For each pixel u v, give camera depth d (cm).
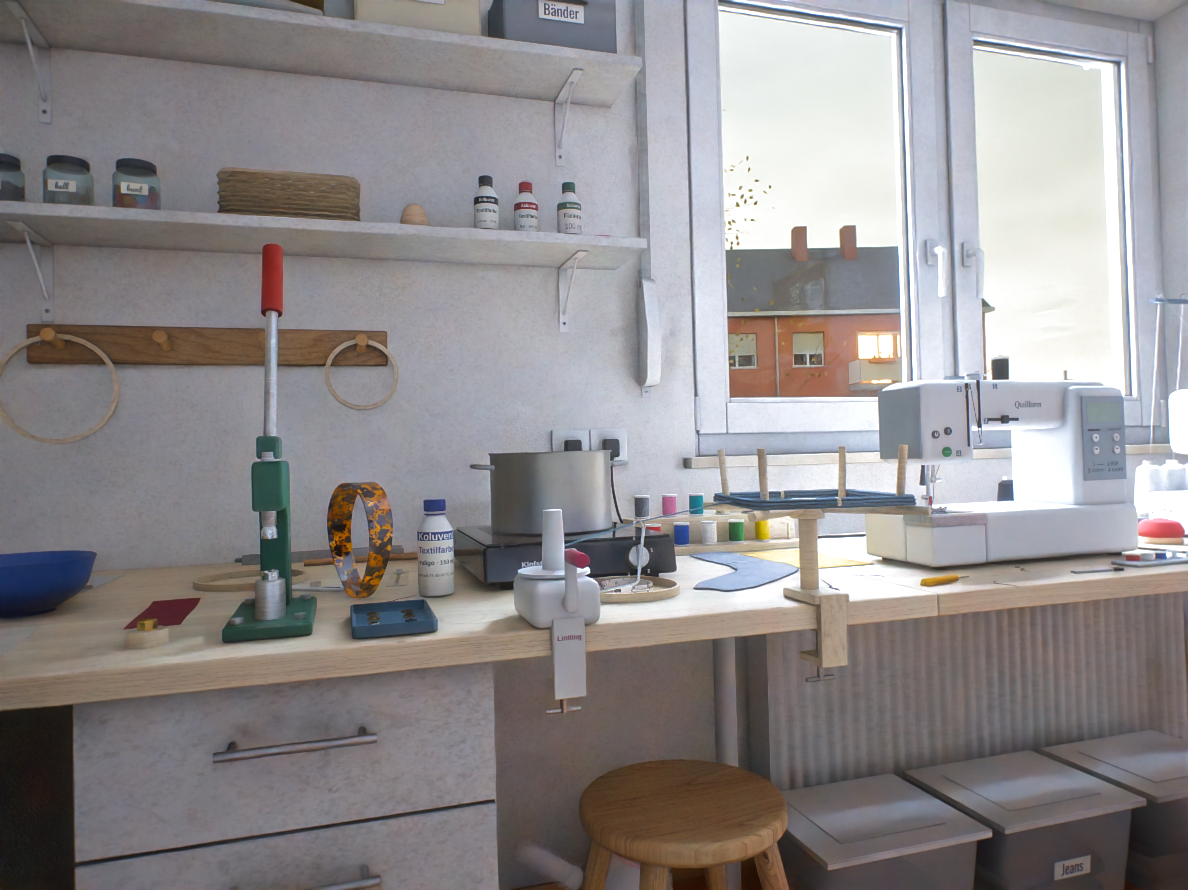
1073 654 200.2
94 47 148.3
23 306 145.7
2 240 143.4
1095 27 236.4
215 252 155.4
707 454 198.2
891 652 184.5
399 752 88.9
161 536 151.4
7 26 140.5
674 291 183.6
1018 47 230.2
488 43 151.9
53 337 140.5
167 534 151.7
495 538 123.0
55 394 146.9
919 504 201.9
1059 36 232.3
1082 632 200.4
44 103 147.1
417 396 166.0
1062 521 128.8
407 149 166.7
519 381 172.5
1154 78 245.3
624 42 181.5
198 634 90.3
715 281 198.0
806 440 206.5
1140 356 238.6
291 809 85.5
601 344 178.1
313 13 145.1
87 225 135.8
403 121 166.6
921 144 217.1
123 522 149.6
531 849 157.6
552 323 174.9
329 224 142.6
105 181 150.1
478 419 169.7
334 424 161.1
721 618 94.8
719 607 98.2
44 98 146.6
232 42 147.8
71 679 75.1
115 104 150.9
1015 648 194.2
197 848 83.0
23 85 146.6
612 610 98.1
